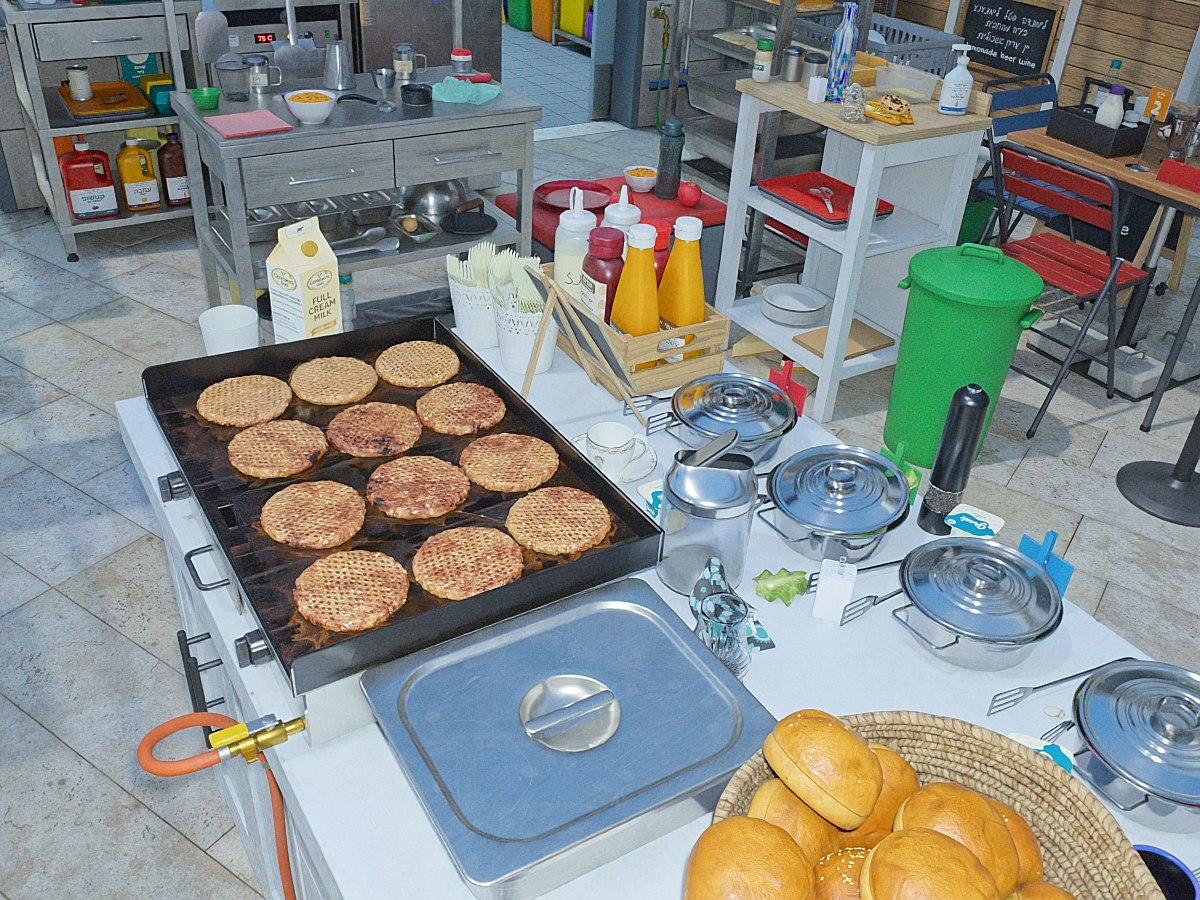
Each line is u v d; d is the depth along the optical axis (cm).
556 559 116.1
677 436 158.7
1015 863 81.4
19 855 186.8
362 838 97.3
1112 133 322.6
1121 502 299.4
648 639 107.9
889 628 125.3
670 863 96.8
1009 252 334.7
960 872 72.5
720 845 76.7
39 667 224.7
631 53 560.0
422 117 281.2
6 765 202.9
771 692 115.6
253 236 298.1
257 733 101.7
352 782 102.5
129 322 358.7
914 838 74.4
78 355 337.9
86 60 422.8
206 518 118.1
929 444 303.9
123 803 197.3
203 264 314.6
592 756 94.8
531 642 106.6
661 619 109.7
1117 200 290.3
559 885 92.6
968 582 120.6
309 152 268.8
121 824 193.4
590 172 514.6
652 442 156.9
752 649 120.6
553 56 711.6
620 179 374.9
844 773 81.1
